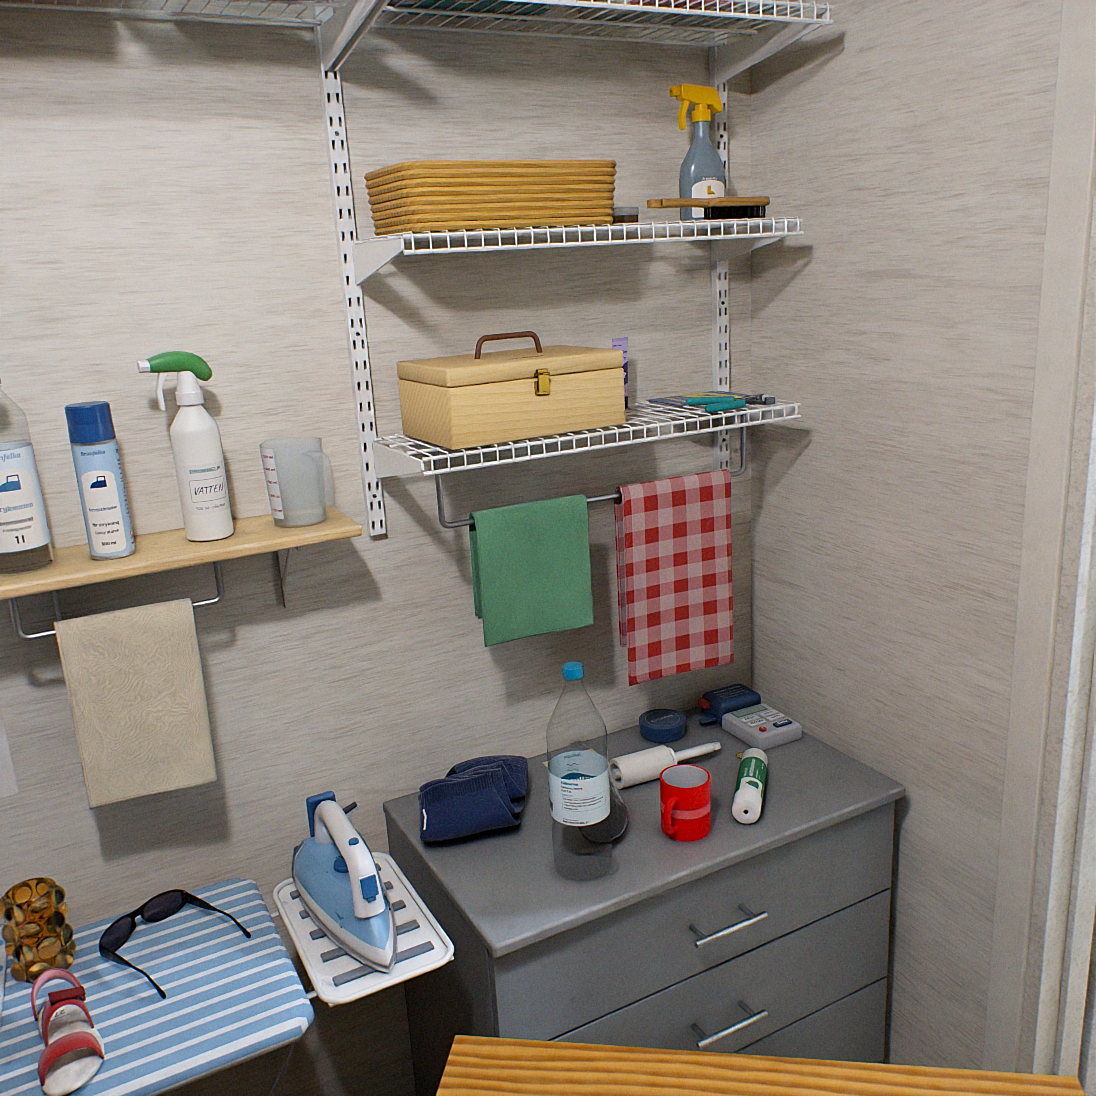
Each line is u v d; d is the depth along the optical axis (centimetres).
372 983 131.8
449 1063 127.4
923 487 162.3
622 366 172.0
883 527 171.5
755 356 192.9
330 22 138.7
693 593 178.1
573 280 172.5
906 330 159.8
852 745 188.0
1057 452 138.8
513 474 175.0
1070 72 127.9
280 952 135.6
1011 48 135.7
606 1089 122.1
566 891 148.1
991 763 159.9
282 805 167.6
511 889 149.3
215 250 144.4
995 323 145.3
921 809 175.2
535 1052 128.4
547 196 142.7
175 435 137.1
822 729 194.7
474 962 146.7
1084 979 164.8
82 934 141.5
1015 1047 164.3
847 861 171.4
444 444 145.5
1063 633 144.2
